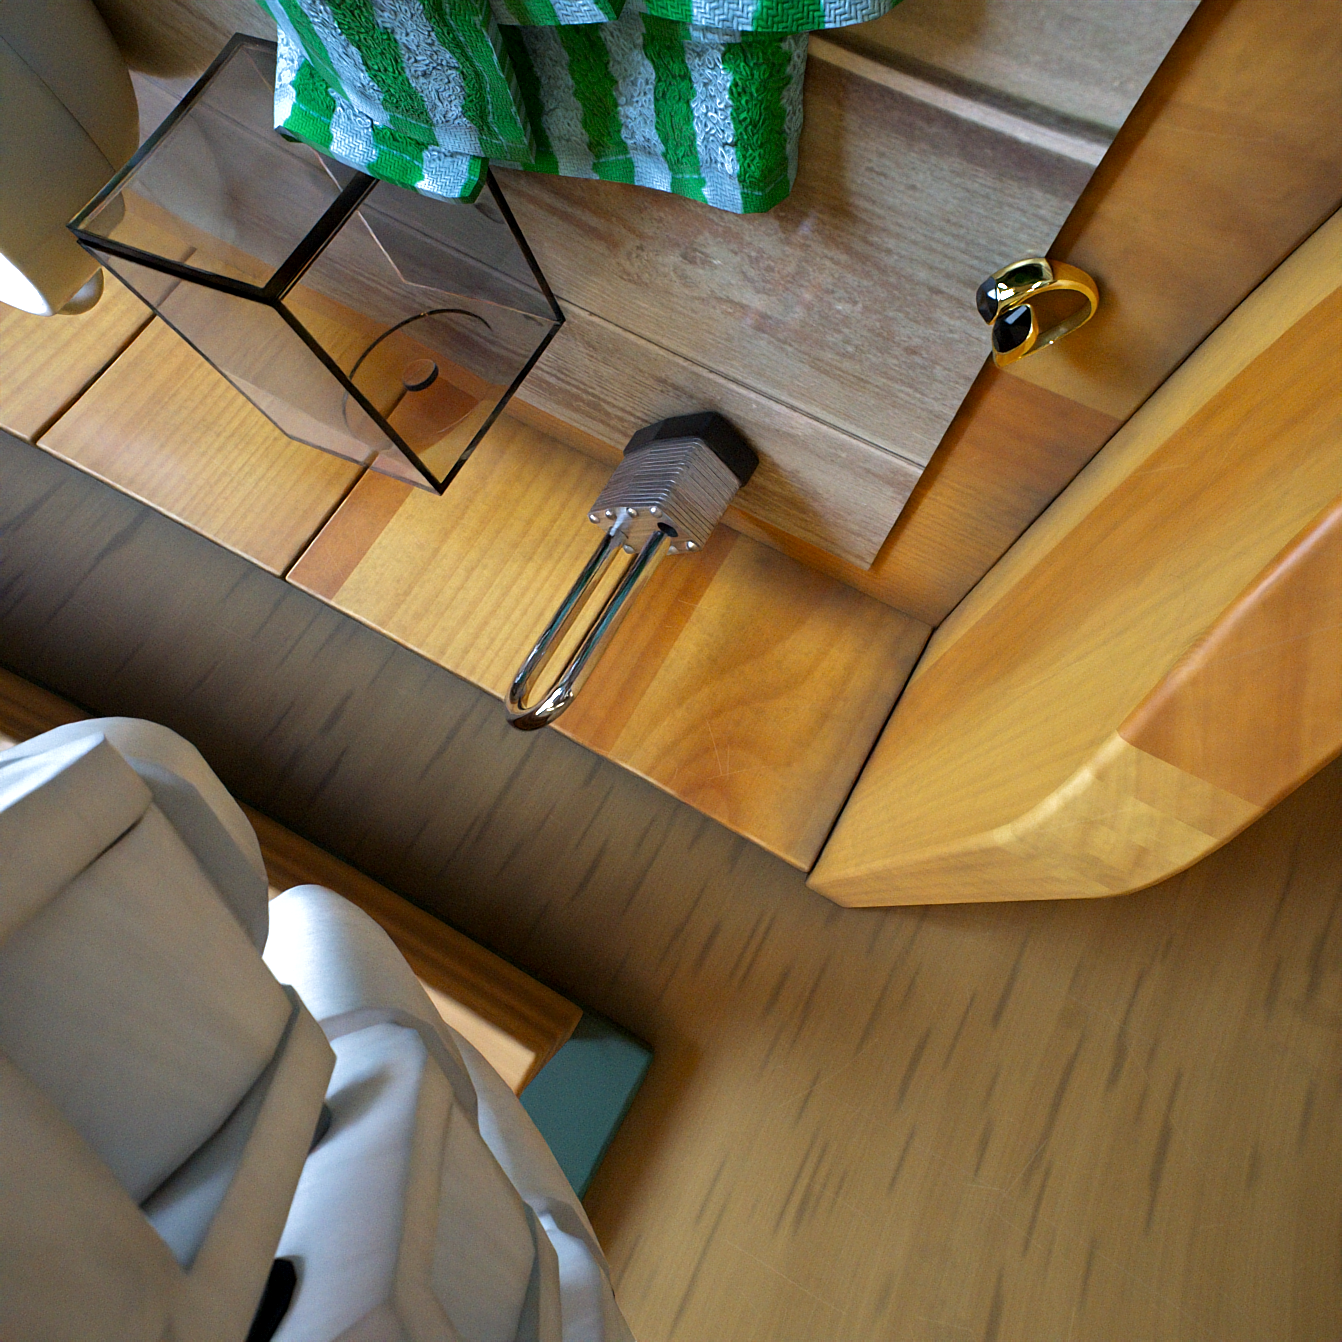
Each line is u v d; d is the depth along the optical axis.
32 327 0.407
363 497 0.381
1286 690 0.100
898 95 0.166
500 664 0.357
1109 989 0.331
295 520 0.378
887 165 0.179
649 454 0.303
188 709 0.368
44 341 0.405
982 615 0.263
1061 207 0.169
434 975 0.230
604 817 0.352
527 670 0.299
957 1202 0.311
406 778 0.358
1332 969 0.334
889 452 0.262
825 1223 0.310
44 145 0.261
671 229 0.227
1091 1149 0.316
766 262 0.219
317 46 0.197
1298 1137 0.319
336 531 0.377
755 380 0.265
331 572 0.371
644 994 0.332
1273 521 0.101
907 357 0.223
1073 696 0.135
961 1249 0.308
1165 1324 0.304
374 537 0.375
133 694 0.370
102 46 0.279
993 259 0.185
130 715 0.368
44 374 0.400
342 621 0.379
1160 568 0.129
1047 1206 0.311
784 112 0.171
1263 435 0.120
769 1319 0.303
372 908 0.272
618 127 0.194
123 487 0.384
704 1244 0.308
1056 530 0.222
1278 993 0.331
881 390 0.239
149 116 0.326
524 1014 0.247
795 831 0.335
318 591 0.368
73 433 0.392
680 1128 0.319
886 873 0.215
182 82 0.295
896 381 0.233
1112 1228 0.310
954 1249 0.308
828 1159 0.315
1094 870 0.127
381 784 0.357
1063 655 0.153
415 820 0.353
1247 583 0.098
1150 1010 0.329
